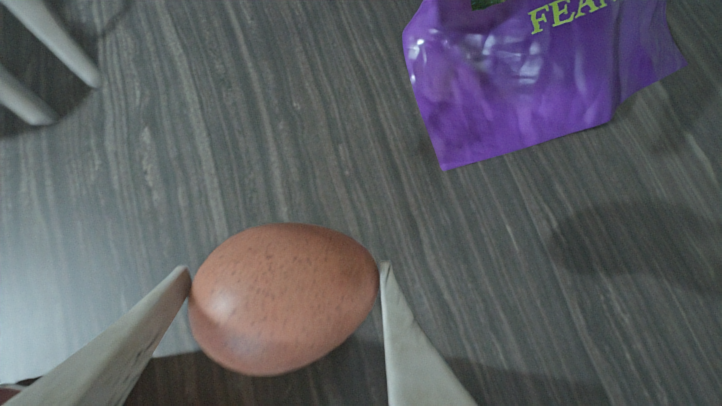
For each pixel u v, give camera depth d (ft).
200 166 1.117
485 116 1.148
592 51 1.023
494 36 1.062
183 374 0.967
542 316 1.011
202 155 1.126
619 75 1.164
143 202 1.087
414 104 1.175
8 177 1.104
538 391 0.962
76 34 1.236
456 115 1.150
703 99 1.187
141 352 0.379
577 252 1.056
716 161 1.132
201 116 1.160
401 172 1.116
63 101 1.171
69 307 1.009
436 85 1.160
